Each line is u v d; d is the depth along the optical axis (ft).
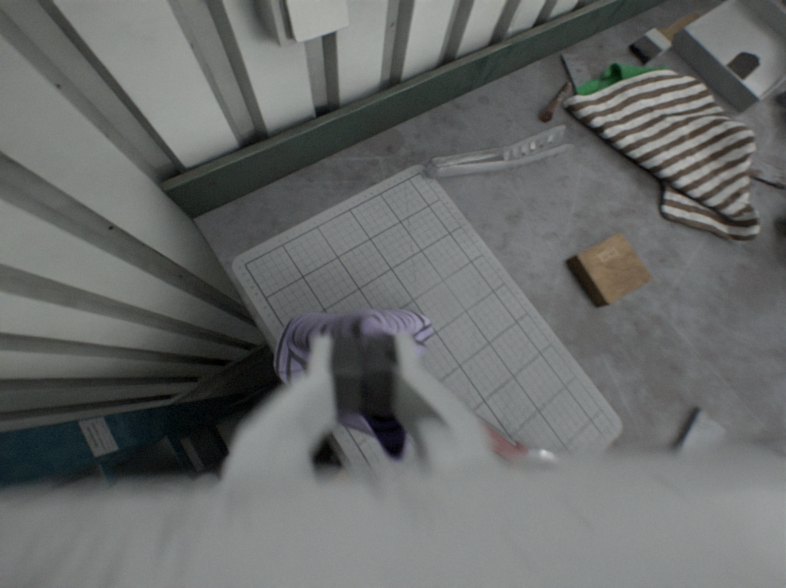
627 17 1.944
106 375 2.050
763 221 1.665
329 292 1.201
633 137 1.586
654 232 1.532
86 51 0.704
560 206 1.490
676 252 1.518
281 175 1.290
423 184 1.401
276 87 1.027
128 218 1.118
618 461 0.173
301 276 1.202
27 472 1.141
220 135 1.054
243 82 0.977
